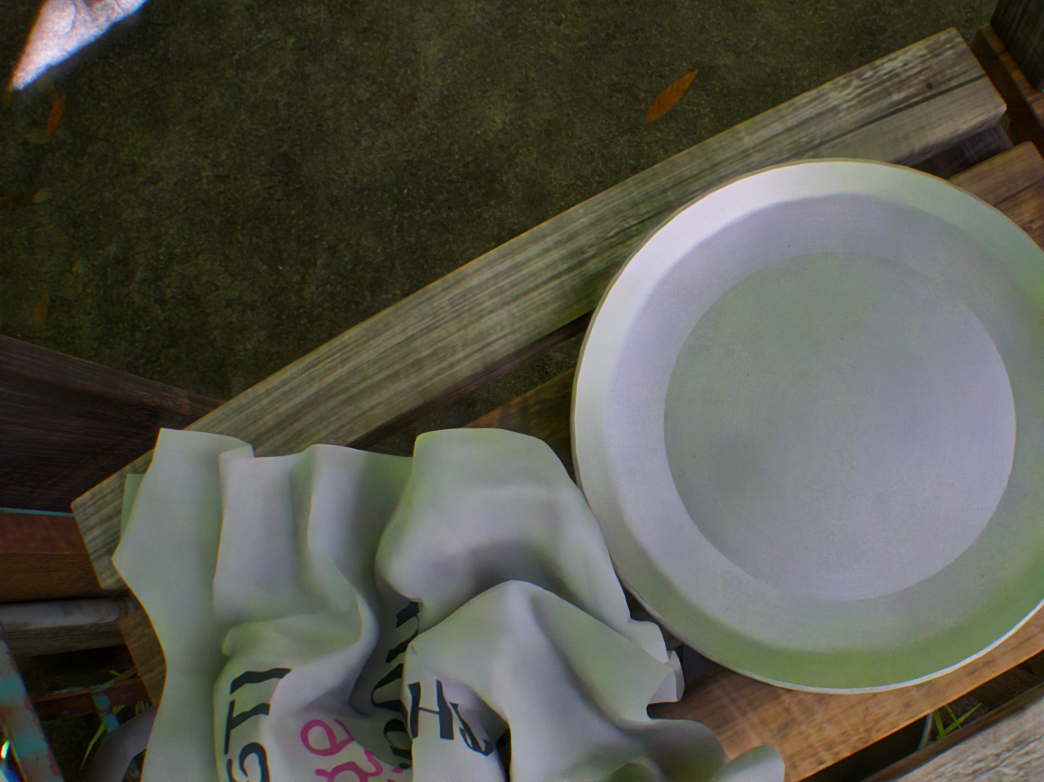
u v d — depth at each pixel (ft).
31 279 4.237
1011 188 1.283
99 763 2.460
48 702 3.114
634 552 1.192
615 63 4.183
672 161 1.305
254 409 1.299
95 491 1.300
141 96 4.300
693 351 1.245
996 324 1.226
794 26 4.165
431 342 1.296
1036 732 1.214
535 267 1.299
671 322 1.241
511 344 1.290
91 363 1.657
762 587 1.211
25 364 1.427
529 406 1.283
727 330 1.245
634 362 1.231
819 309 1.243
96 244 4.226
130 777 3.369
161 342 4.162
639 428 1.229
